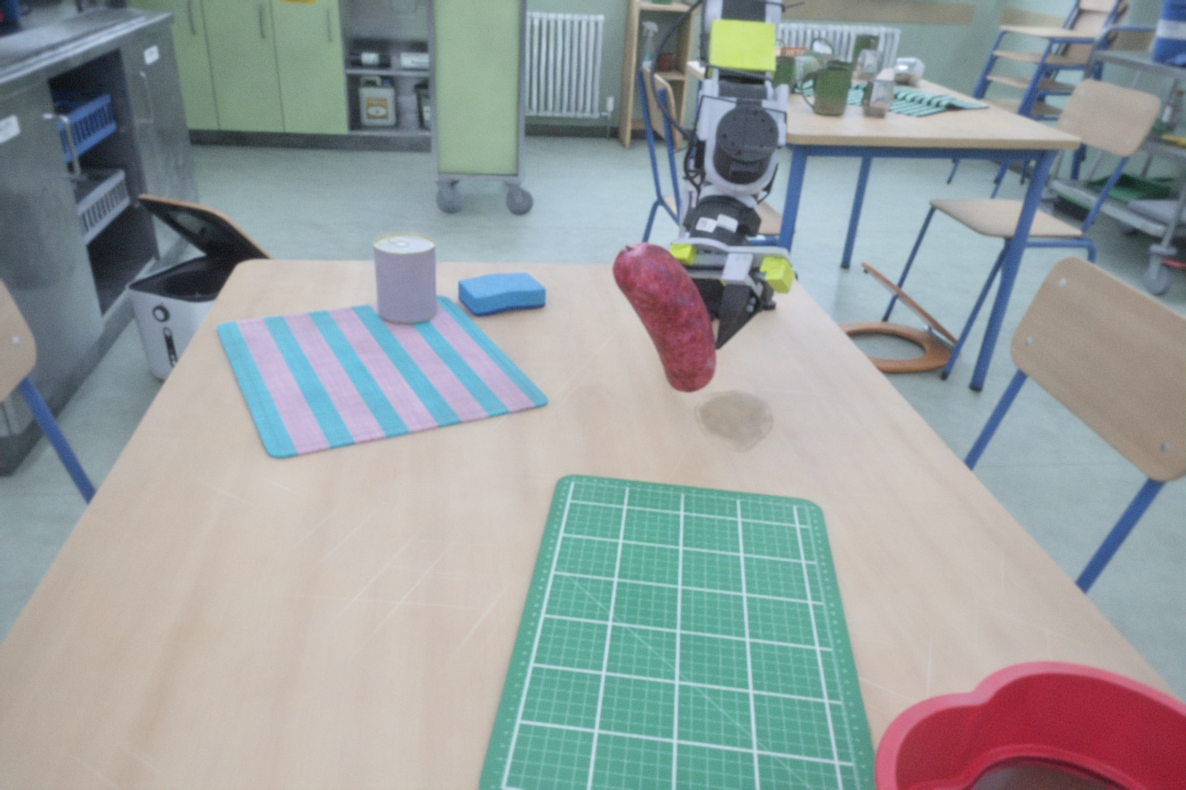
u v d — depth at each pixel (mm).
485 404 945
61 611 650
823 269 3698
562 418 935
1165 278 3561
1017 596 724
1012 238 2574
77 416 2352
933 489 856
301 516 762
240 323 1086
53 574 683
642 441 903
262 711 580
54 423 1174
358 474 822
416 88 5014
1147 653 1798
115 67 2718
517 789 535
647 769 553
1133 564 2051
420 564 715
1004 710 549
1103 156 4687
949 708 513
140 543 720
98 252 2965
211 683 598
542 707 591
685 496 816
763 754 568
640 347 1101
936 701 516
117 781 531
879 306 3366
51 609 651
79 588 671
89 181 2731
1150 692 536
